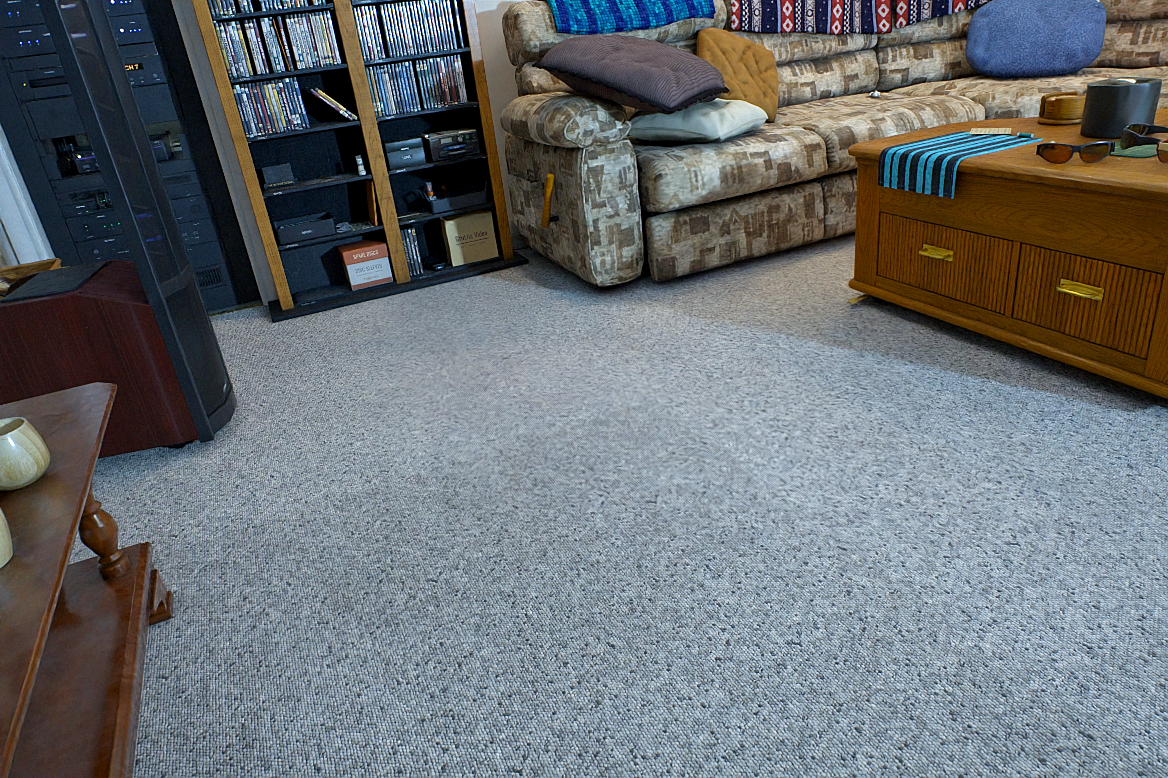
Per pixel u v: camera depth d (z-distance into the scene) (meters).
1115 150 1.784
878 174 2.139
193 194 2.950
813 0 3.191
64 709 1.044
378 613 1.353
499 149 3.279
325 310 2.947
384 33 2.778
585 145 2.487
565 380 2.135
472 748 1.076
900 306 2.338
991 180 1.854
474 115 3.070
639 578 1.357
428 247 3.266
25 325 1.783
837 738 1.024
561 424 1.906
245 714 1.179
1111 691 1.041
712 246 2.739
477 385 2.172
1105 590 1.206
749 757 1.013
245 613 1.394
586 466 1.715
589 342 2.363
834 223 2.919
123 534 1.680
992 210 1.883
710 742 1.041
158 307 1.837
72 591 1.283
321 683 1.219
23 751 0.986
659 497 1.574
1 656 0.764
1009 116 2.991
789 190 2.817
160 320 1.849
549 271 3.080
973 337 2.084
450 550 1.493
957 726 1.020
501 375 2.215
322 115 2.931
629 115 3.028
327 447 1.938
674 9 2.966
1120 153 1.753
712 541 1.427
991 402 1.764
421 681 1.198
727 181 2.613
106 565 1.301
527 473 1.717
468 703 1.149
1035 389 1.794
